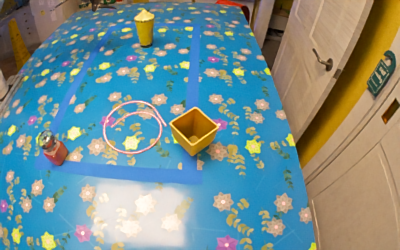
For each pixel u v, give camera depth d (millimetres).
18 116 569
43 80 696
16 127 539
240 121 640
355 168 813
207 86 721
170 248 407
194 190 497
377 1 505
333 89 993
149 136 578
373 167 682
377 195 628
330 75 779
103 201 451
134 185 488
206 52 856
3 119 551
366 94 710
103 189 470
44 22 1959
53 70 738
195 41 908
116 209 445
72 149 524
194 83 725
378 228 570
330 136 1028
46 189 438
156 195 479
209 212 467
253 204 486
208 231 439
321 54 876
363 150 759
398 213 477
